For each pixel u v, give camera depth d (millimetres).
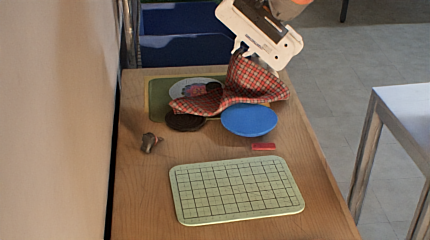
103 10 1120
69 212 612
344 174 2674
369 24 4166
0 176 372
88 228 741
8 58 409
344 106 3192
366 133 1488
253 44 1155
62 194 579
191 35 1482
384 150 2837
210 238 890
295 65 3612
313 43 3889
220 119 1180
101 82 1003
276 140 1117
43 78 523
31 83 475
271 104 1232
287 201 960
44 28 542
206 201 959
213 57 1535
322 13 4341
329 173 1029
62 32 639
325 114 3120
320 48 3823
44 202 495
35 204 462
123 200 965
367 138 1487
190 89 1277
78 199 677
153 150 1087
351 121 3061
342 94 3305
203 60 1539
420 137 1236
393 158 2781
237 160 1056
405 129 1268
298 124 1165
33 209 454
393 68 3581
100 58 1012
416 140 1226
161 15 1692
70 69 678
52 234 519
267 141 1114
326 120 3069
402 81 3439
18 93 430
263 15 1037
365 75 3502
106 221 947
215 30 1741
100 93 977
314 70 3556
